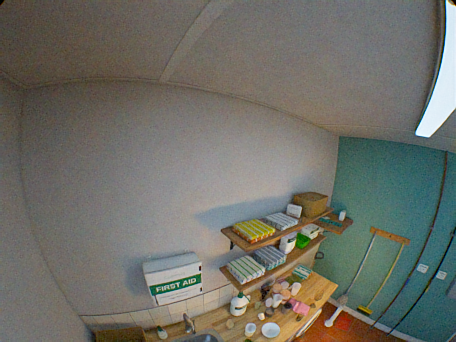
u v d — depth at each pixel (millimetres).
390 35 135
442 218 643
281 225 1045
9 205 232
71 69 329
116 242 688
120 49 328
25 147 337
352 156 1744
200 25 279
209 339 910
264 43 352
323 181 1773
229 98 896
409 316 630
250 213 1164
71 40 187
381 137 1247
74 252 549
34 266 314
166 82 663
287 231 1030
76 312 517
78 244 563
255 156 1087
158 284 733
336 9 151
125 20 208
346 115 897
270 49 379
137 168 703
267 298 1319
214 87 760
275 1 183
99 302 630
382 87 377
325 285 1391
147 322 831
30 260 299
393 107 490
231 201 1047
